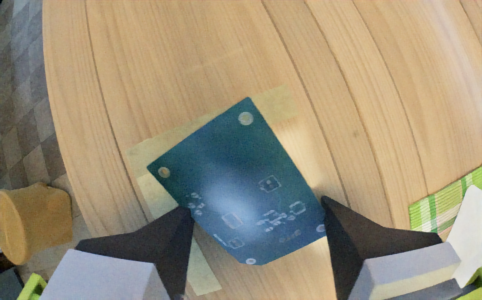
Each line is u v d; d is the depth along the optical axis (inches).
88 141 5.58
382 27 5.22
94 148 5.58
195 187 4.52
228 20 5.34
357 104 5.35
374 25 5.22
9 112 42.39
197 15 5.35
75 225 42.80
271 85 5.39
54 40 5.49
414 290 2.53
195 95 5.45
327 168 5.43
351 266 3.21
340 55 5.30
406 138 5.34
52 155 42.28
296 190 4.58
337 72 5.32
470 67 5.14
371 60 5.28
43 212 34.04
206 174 4.41
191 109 5.46
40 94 41.80
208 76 5.42
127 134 5.54
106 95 5.51
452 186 5.22
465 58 5.14
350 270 3.23
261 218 4.85
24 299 2.13
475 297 2.09
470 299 2.10
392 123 5.33
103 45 5.45
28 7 40.96
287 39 5.32
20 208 28.40
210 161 4.30
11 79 41.99
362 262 2.85
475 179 5.18
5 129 42.65
